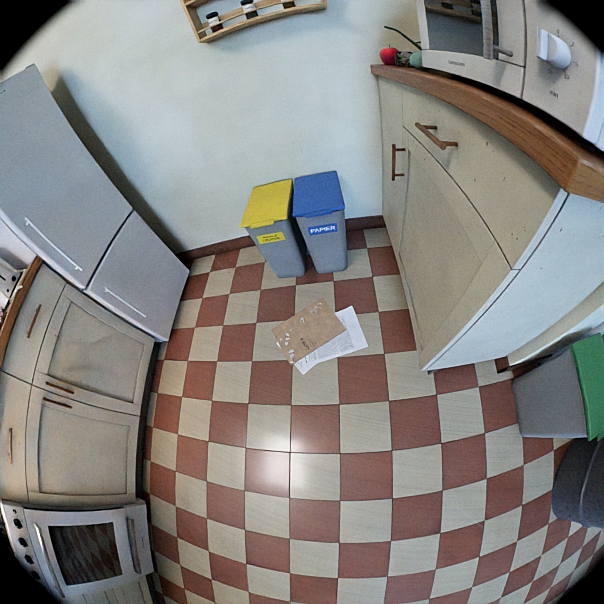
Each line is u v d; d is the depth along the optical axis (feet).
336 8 0.991
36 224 1.251
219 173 3.132
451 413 2.371
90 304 2.311
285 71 1.802
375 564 1.536
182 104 2.002
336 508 2.100
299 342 3.338
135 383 2.996
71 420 1.652
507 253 0.771
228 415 3.003
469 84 0.663
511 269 0.764
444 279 1.646
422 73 0.889
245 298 3.995
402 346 2.980
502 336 1.512
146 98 1.746
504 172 0.637
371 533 1.820
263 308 3.801
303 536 1.945
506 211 0.709
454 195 1.170
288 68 1.766
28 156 0.818
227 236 4.423
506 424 2.041
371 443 2.452
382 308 3.330
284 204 2.848
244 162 3.002
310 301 3.666
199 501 2.353
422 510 1.832
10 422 0.710
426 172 1.559
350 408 2.736
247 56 1.565
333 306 3.530
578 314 1.033
